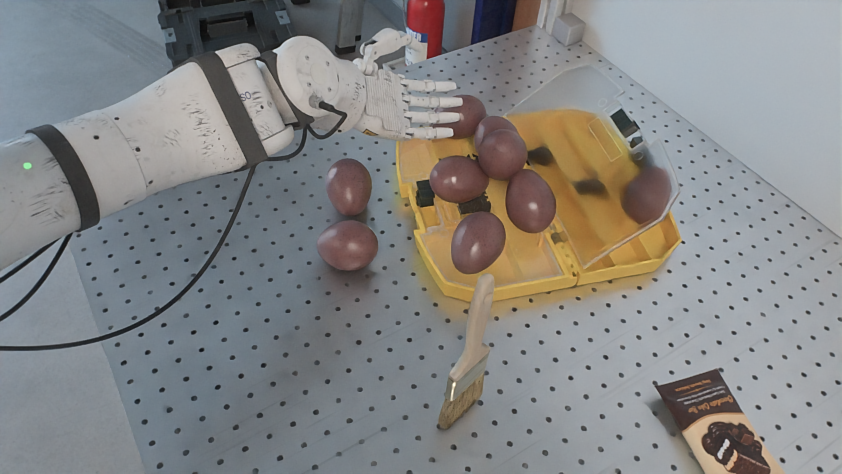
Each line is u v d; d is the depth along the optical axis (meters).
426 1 2.055
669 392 0.670
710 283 0.785
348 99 0.651
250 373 0.681
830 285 0.791
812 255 0.821
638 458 0.642
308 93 0.600
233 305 0.736
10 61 2.337
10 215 0.443
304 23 2.579
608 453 0.641
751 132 0.898
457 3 2.149
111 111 0.509
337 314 0.734
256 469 0.619
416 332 0.723
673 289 0.777
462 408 0.642
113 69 2.332
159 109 0.518
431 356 0.703
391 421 0.653
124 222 0.809
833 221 0.842
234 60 0.549
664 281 0.784
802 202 0.871
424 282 0.768
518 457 0.634
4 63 2.328
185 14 2.279
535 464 0.630
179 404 0.655
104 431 1.460
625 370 0.702
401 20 2.522
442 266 0.782
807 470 0.638
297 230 0.813
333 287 0.758
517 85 1.029
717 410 0.649
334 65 0.632
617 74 1.060
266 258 0.782
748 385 0.696
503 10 2.067
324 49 0.624
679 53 0.953
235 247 0.791
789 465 0.640
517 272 0.767
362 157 0.905
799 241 0.836
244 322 0.722
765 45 0.832
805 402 0.686
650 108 1.005
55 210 0.468
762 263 0.809
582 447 0.644
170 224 0.810
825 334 0.744
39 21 2.511
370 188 0.818
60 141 0.472
